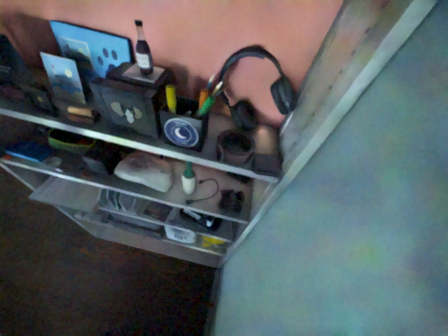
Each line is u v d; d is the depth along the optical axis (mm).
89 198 801
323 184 280
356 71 230
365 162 207
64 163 670
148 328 1126
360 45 231
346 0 309
